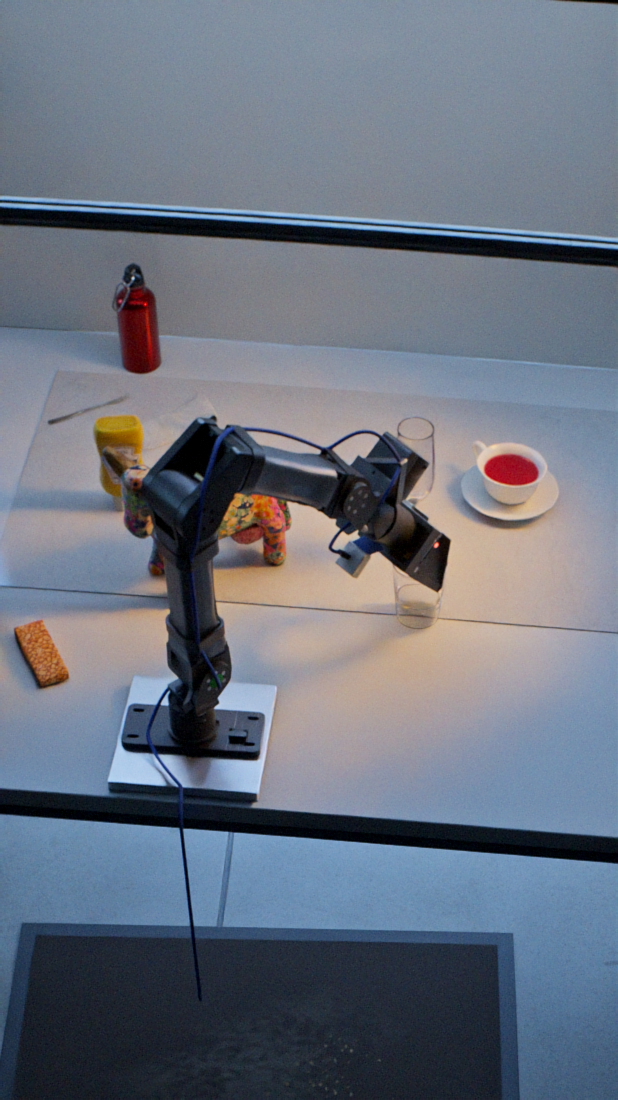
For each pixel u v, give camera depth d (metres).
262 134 2.610
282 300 2.841
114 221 1.652
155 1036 3.075
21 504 2.648
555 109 2.545
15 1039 3.063
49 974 3.143
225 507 2.058
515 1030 3.112
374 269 2.784
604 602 2.566
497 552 2.621
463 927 3.244
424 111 2.563
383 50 2.492
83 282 2.838
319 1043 3.080
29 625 2.479
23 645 2.456
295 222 1.640
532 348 2.880
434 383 2.860
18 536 2.606
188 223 1.644
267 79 2.539
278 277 2.807
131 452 2.562
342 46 2.491
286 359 2.884
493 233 1.643
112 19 2.480
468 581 2.581
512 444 2.674
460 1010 3.131
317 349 2.903
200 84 2.552
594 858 2.362
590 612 2.553
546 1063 3.079
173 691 2.306
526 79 2.512
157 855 3.317
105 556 2.586
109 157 2.656
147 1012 3.104
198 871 3.298
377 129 2.591
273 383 2.845
